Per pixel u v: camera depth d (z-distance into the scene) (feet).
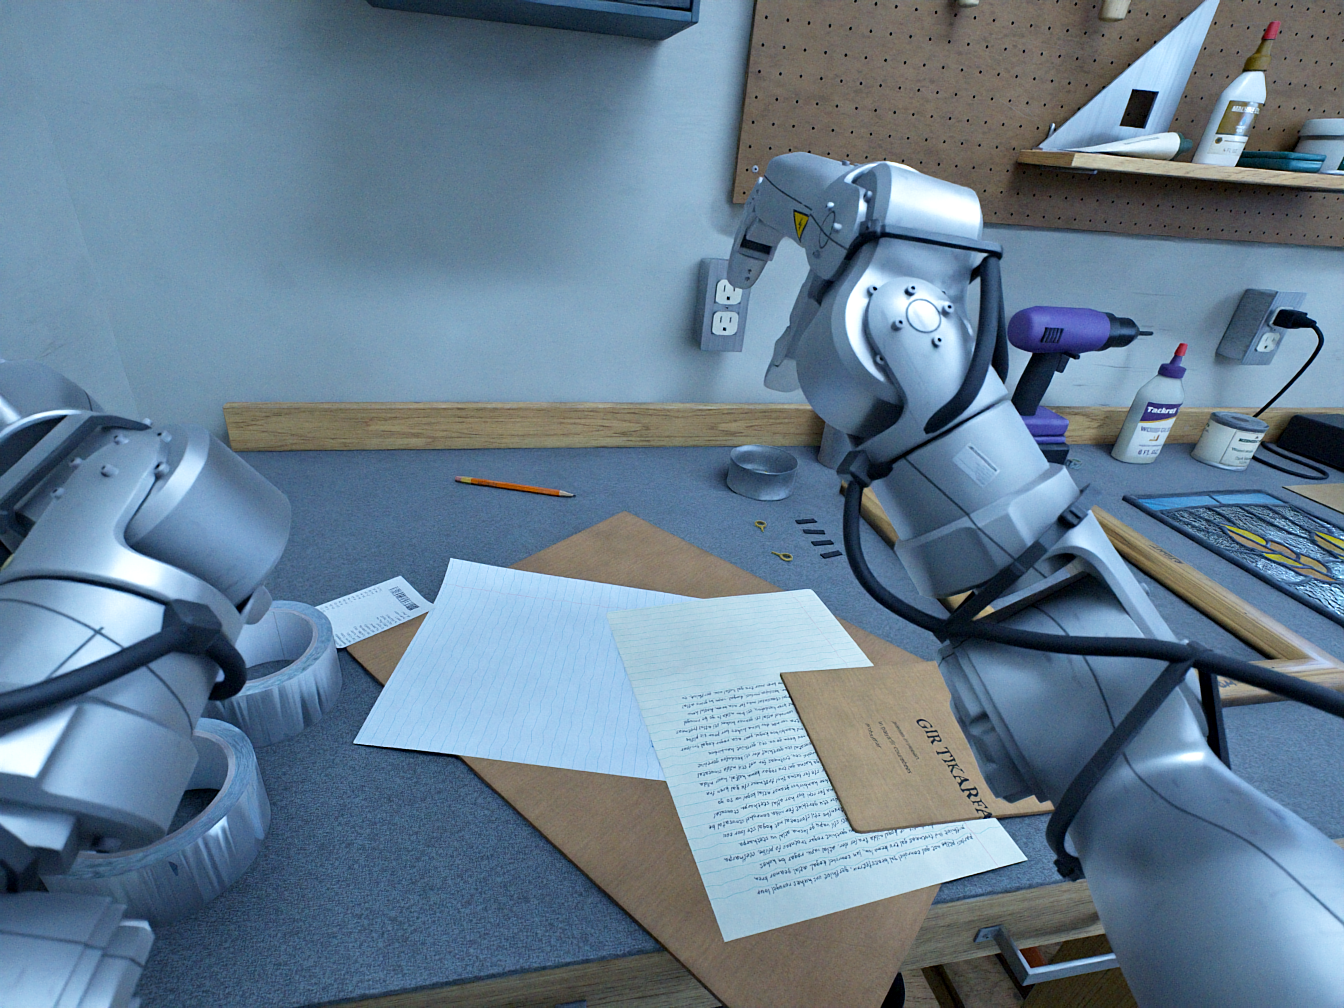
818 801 1.483
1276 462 3.616
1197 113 2.900
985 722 0.743
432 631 1.880
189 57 2.232
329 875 1.268
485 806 1.426
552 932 1.210
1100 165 2.573
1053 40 2.646
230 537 0.679
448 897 1.250
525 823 1.398
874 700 1.758
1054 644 0.691
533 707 1.664
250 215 2.480
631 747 1.578
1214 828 0.571
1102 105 2.714
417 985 1.119
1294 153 2.714
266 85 2.306
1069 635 0.688
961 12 2.536
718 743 1.606
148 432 0.718
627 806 1.438
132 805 0.527
